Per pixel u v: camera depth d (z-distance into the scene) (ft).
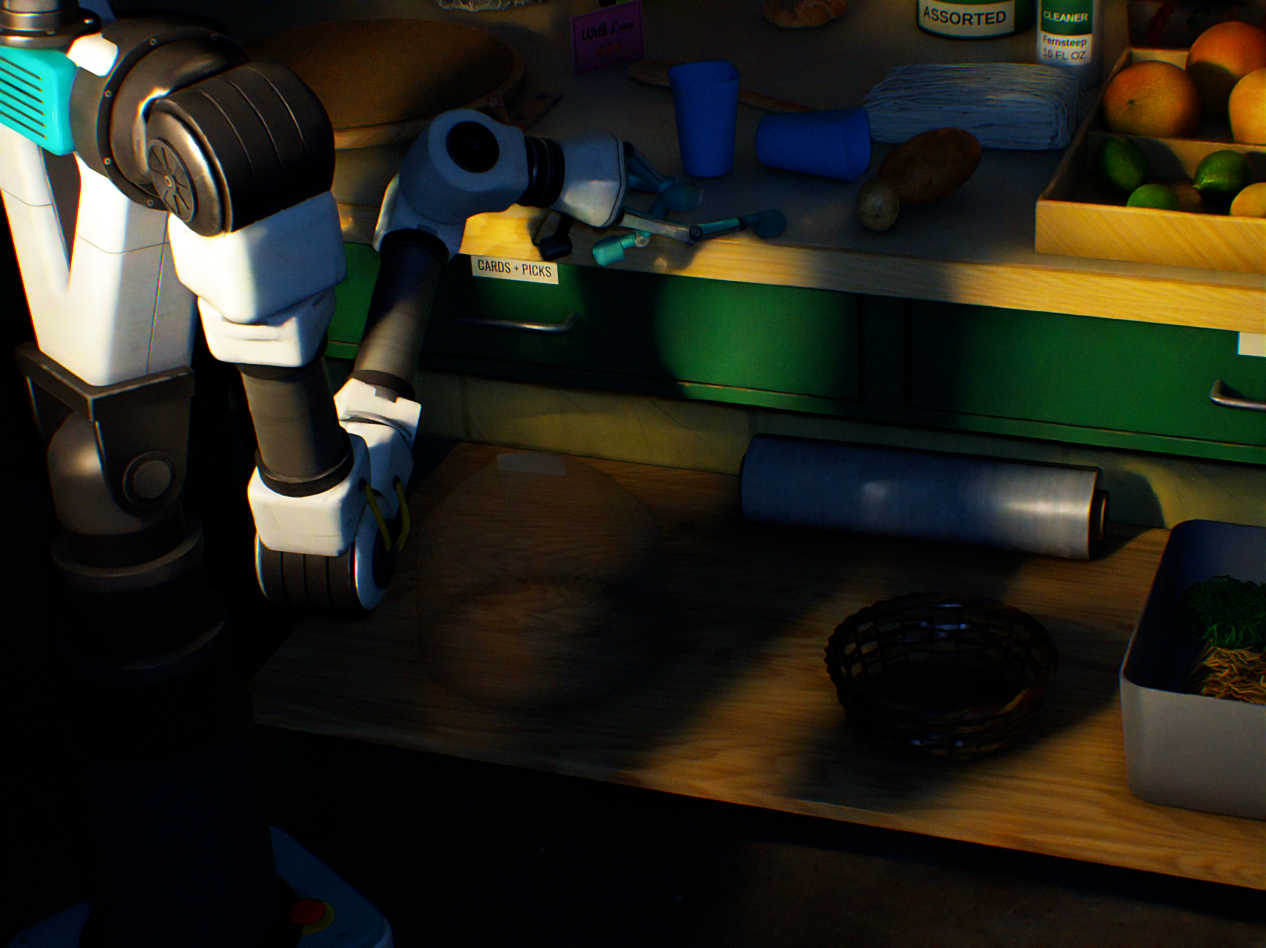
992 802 9.066
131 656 6.999
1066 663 9.813
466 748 9.538
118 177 6.214
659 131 8.812
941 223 8.019
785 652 9.974
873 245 7.898
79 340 6.631
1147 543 10.557
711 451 11.329
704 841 10.159
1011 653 9.664
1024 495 10.321
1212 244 7.588
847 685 9.256
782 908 9.771
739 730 9.528
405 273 7.322
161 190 6.055
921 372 8.112
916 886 9.848
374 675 9.972
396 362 7.208
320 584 6.781
